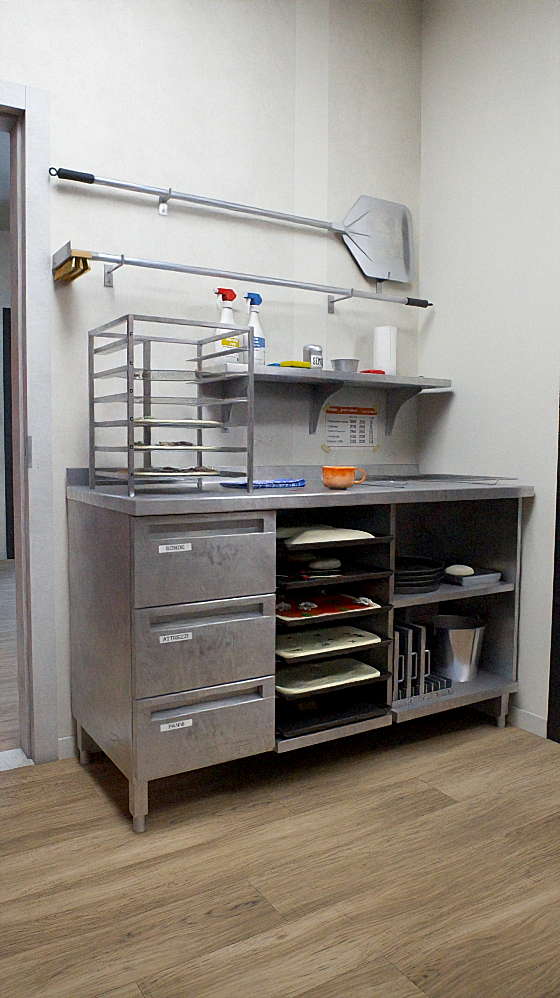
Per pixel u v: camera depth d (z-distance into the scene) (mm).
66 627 2347
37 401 2241
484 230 2726
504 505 2639
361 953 1452
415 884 1690
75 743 2379
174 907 1598
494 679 2636
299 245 2720
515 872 1736
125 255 2370
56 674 2340
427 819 1993
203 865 1765
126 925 1533
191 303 2505
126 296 2381
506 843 1867
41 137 2191
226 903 1615
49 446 2269
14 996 1319
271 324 2679
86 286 2309
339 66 2763
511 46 2578
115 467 2363
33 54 2172
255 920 1556
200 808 2048
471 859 1794
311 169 2726
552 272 2474
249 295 2490
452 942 1485
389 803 2084
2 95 2123
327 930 1524
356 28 2793
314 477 2778
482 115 2710
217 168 2522
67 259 2115
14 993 1326
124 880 1697
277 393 2712
